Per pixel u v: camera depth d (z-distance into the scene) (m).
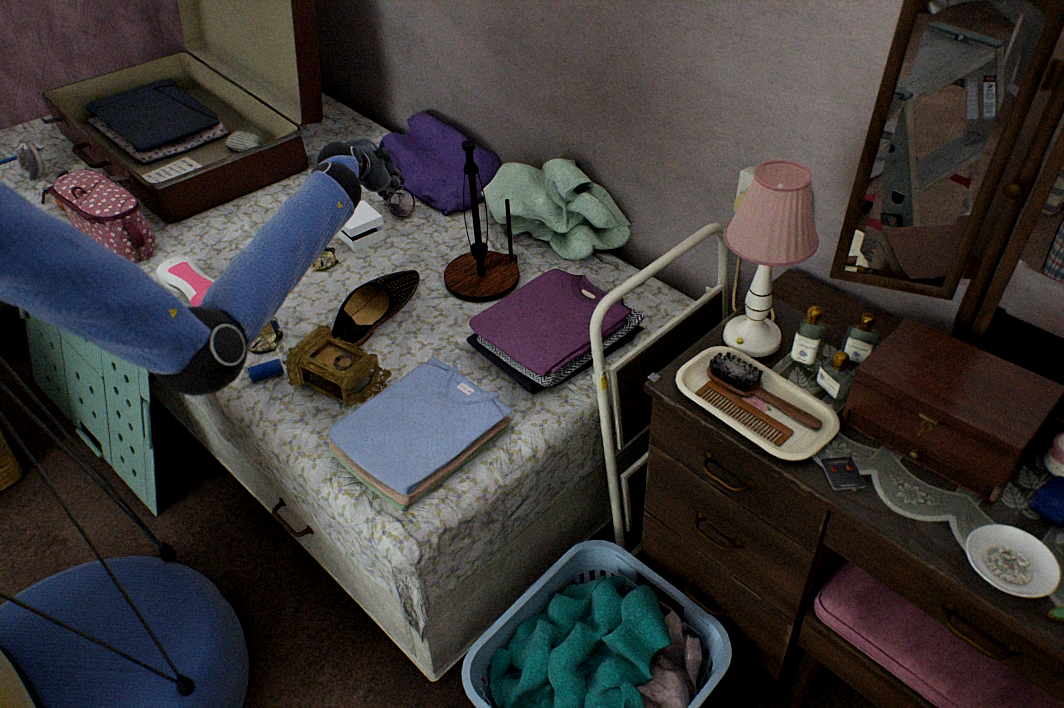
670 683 1.651
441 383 1.687
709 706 1.837
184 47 2.760
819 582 1.555
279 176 2.310
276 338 1.849
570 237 2.055
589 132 1.988
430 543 1.513
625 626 1.641
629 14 1.736
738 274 1.874
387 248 2.101
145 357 1.105
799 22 1.486
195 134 2.438
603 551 1.835
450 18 2.146
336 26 2.539
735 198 1.773
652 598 1.682
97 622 1.810
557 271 1.912
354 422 1.603
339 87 2.704
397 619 1.774
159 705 1.681
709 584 1.706
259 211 2.220
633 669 1.635
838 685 1.870
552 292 1.850
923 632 1.462
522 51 2.016
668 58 1.719
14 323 2.767
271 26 2.339
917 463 1.355
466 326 1.887
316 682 1.891
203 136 2.426
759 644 1.685
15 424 2.458
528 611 1.756
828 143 1.558
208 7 2.553
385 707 1.847
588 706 1.603
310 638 1.964
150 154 2.351
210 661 1.753
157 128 2.391
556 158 2.119
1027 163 1.242
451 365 1.796
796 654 1.717
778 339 1.541
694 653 1.687
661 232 1.981
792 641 1.631
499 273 1.993
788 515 1.418
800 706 1.837
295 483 1.704
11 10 2.408
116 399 2.173
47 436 2.423
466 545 1.603
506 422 1.634
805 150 1.599
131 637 1.783
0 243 0.943
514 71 2.071
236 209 2.225
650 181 1.924
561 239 2.078
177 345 1.110
